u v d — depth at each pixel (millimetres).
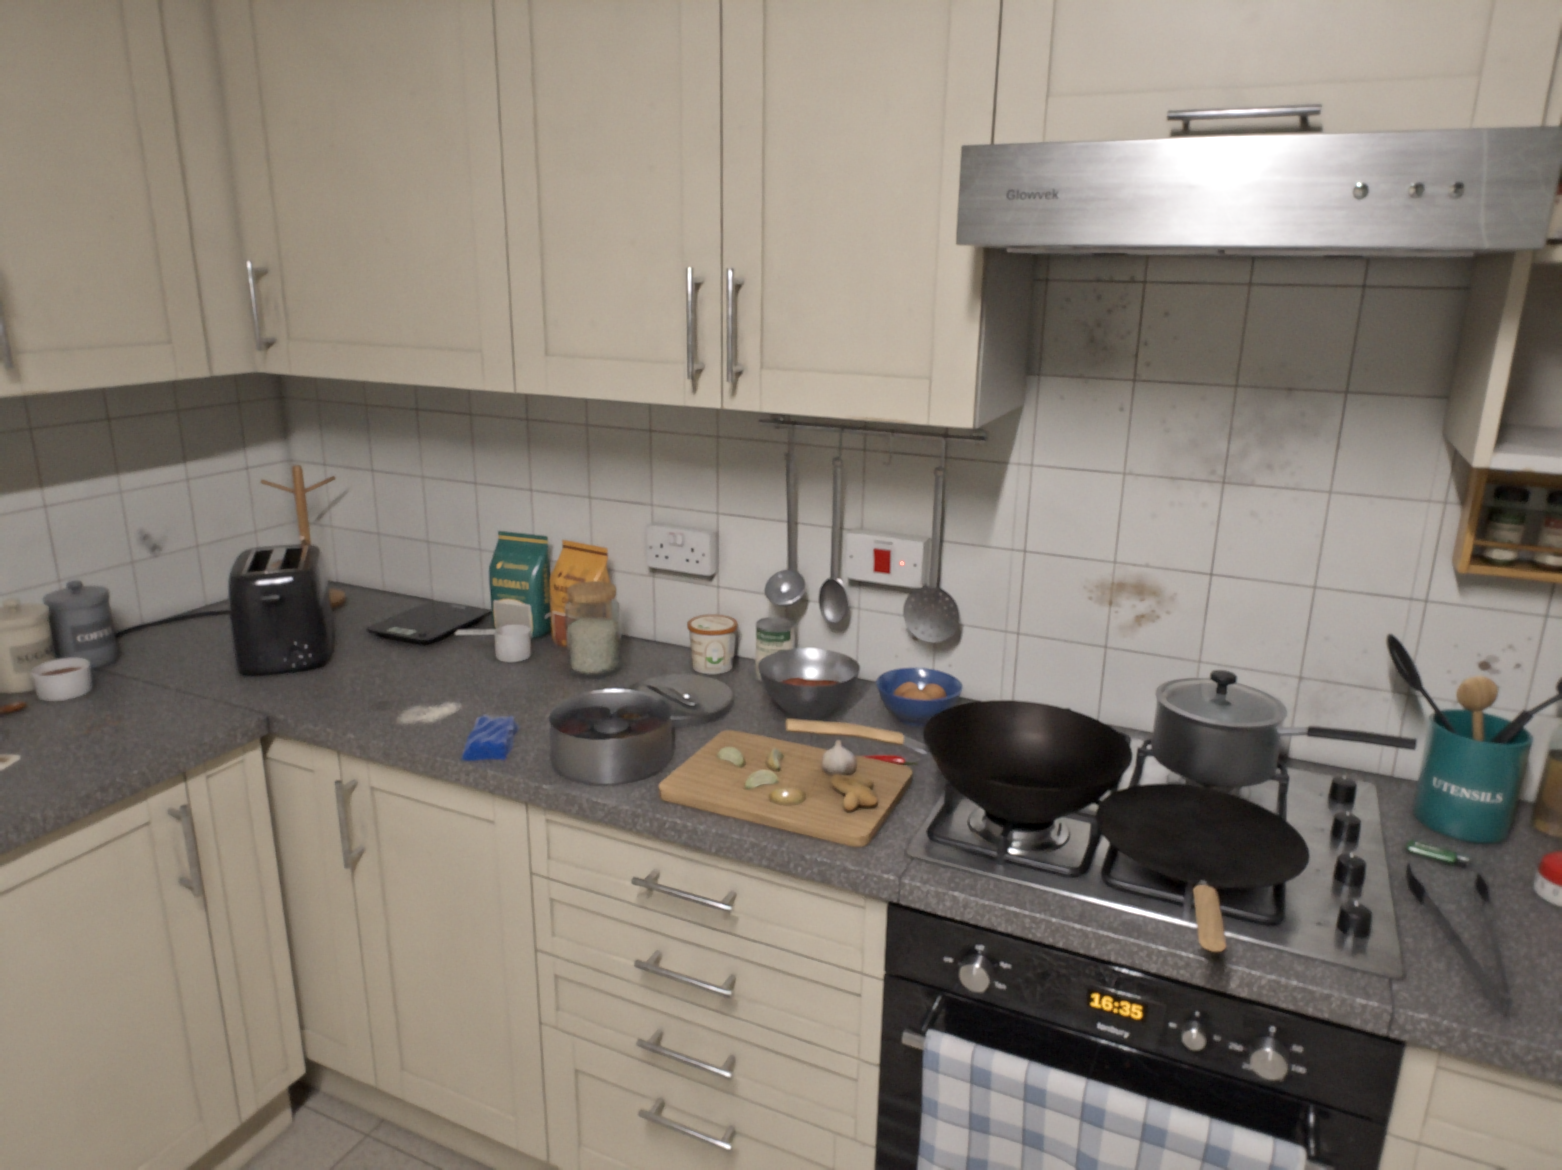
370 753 1736
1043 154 1214
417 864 1803
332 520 2514
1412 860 1420
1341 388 1549
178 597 2311
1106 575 1764
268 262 1966
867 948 1440
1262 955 1219
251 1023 1917
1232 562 1674
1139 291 1633
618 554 2182
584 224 1667
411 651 2120
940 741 1504
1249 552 1660
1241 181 1136
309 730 1788
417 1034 1921
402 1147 2061
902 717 1802
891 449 1824
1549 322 1426
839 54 1432
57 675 1847
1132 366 1665
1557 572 1450
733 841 1460
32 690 1900
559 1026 1744
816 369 1561
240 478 2411
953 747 1522
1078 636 1811
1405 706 1620
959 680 1840
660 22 1529
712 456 2029
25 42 1621
